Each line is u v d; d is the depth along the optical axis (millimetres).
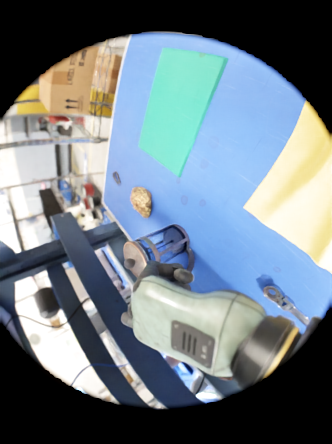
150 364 446
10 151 2823
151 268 205
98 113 1422
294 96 215
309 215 256
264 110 259
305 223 264
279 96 233
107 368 470
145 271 195
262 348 90
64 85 514
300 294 296
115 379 453
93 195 1834
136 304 159
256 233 337
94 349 499
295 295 304
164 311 140
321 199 236
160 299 145
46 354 3768
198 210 431
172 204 495
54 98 525
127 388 443
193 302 135
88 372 3845
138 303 157
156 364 450
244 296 126
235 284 410
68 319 509
